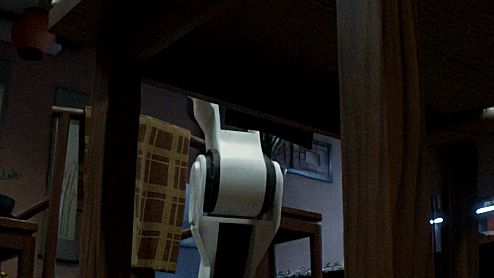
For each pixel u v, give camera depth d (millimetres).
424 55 1315
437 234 6661
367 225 663
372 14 715
